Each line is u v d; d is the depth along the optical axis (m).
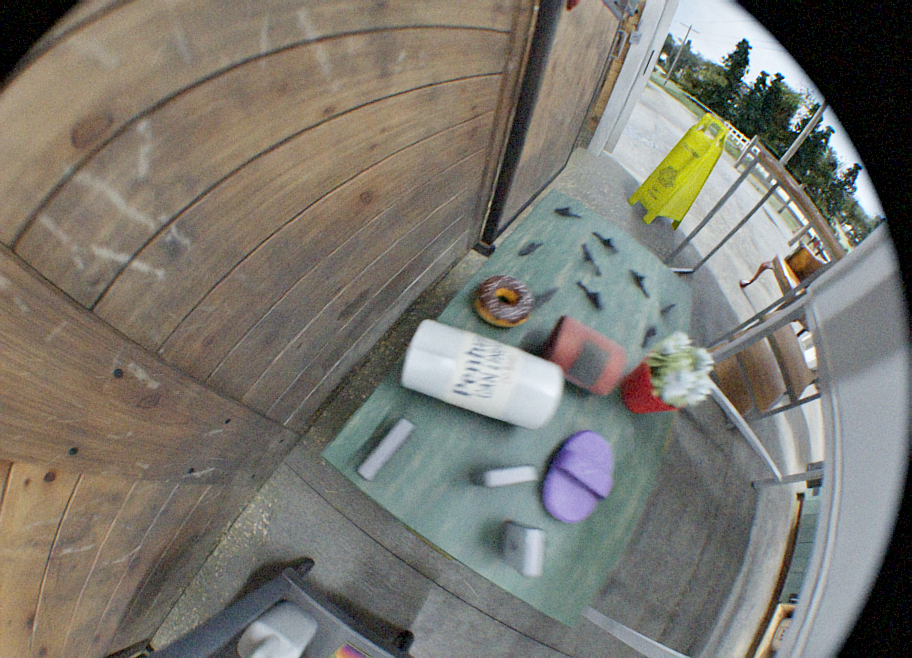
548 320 0.479
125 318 0.256
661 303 0.505
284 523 0.863
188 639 0.242
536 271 0.516
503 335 0.468
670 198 1.151
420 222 0.759
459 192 0.814
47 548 0.202
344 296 0.697
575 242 0.552
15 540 0.134
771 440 0.894
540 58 0.400
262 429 0.700
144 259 0.239
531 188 1.162
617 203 1.460
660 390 0.334
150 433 0.367
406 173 0.549
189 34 0.086
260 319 0.502
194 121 0.175
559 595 0.331
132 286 0.243
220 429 0.543
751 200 2.317
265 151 0.281
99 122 0.091
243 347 0.502
